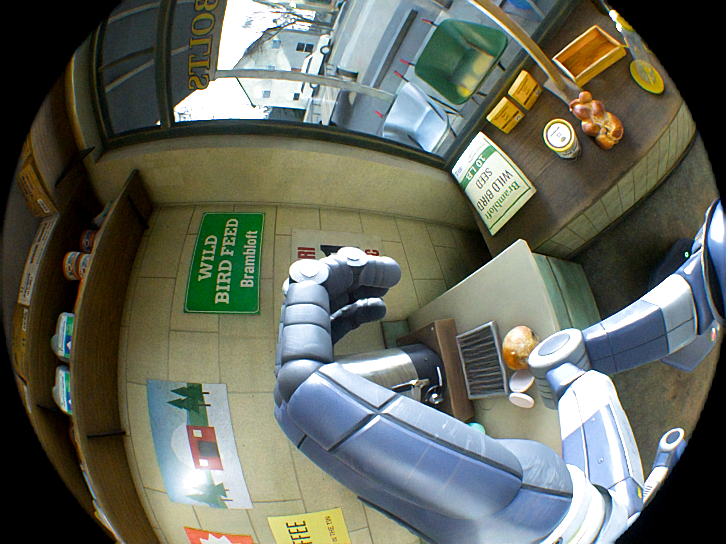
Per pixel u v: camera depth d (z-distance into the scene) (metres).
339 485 0.529
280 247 0.874
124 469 0.212
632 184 0.333
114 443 0.235
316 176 0.862
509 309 0.476
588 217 0.521
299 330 0.057
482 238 1.451
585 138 0.377
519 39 0.260
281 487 0.465
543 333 0.379
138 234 0.604
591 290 0.759
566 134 0.381
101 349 0.333
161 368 0.495
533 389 0.377
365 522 0.464
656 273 0.313
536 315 0.402
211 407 0.516
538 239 0.629
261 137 0.703
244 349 0.653
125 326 0.479
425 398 0.520
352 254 0.089
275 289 0.790
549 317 0.369
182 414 0.459
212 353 0.602
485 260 1.341
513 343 0.403
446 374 0.565
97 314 0.339
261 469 0.478
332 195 0.980
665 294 0.076
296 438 0.051
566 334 0.213
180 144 0.556
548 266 0.522
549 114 0.476
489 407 0.489
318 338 0.057
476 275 0.585
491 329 0.502
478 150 0.756
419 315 0.837
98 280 0.355
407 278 1.029
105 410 0.264
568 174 0.477
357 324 0.139
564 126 0.378
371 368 0.522
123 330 0.469
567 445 0.086
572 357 0.177
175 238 0.706
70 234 0.327
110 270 0.423
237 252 0.791
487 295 0.546
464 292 0.628
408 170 0.909
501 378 0.453
